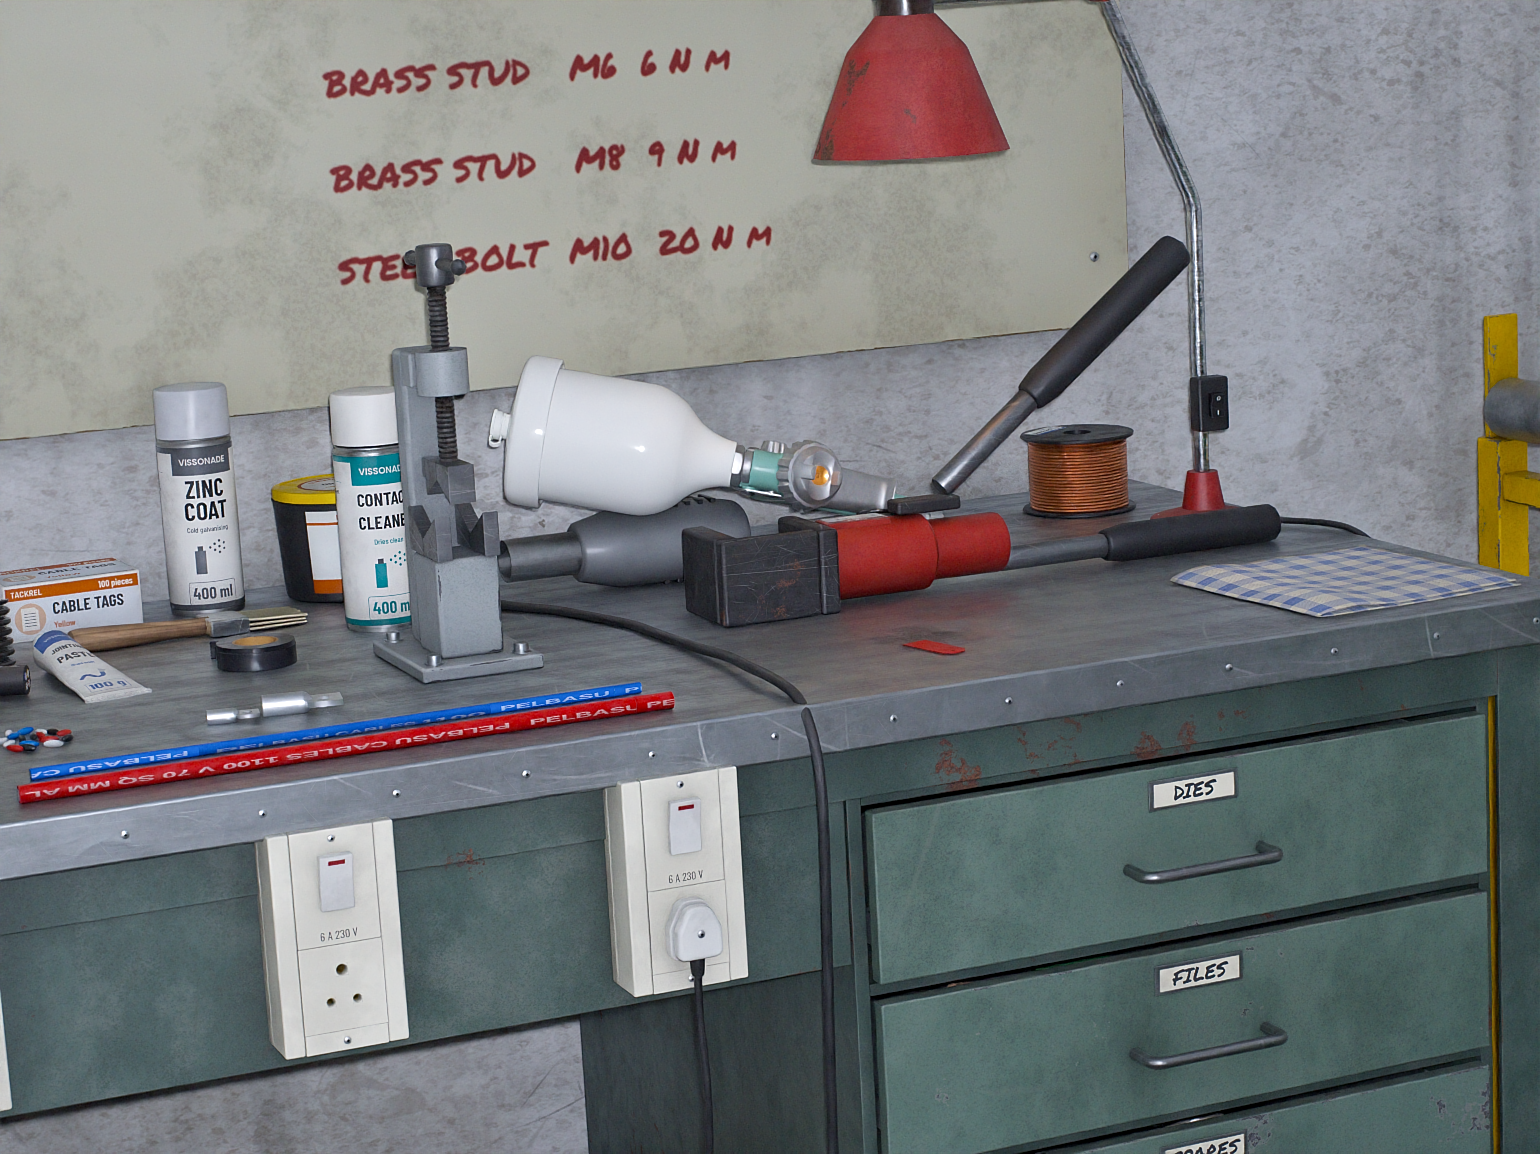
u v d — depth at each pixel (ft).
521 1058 10.545
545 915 7.884
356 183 9.801
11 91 9.365
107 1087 7.520
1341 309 11.338
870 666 8.333
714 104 10.210
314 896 7.489
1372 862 8.739
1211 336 11.151
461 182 9.928
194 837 7.392
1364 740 8.671
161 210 9.584
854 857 8.188
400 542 9.093
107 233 9.532
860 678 8.201
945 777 8.233
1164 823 8.466
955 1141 8.362
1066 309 10.798
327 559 9.537
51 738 7.971
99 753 7.840
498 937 7.845
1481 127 11.454
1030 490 10.459
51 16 9.378
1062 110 10.685
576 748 7.724
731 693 8.112
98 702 8.409
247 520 9.932
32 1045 7.437
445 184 9.909
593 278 10.138
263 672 8.668
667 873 7.827
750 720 7.889
